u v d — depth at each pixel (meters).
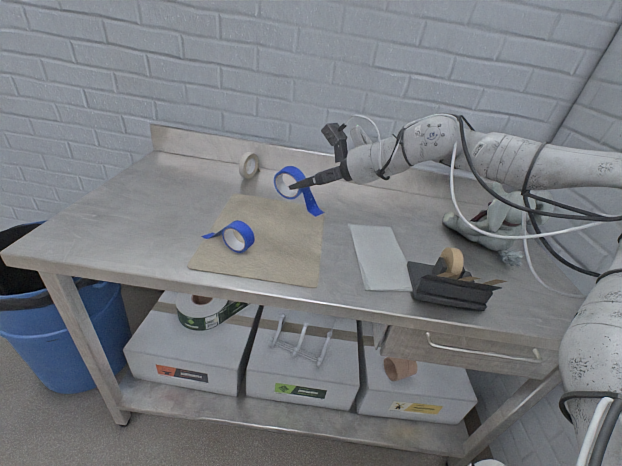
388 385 1.093
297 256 0.774
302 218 0.925
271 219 0.895
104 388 1.009
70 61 1.083
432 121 0.484
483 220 0.938
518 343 0.695
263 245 0.790
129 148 1.255
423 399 1.095
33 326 0.976
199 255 0.723
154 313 1.191
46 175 1.354
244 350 1.127
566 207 0.412
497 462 0.228
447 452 1.117
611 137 0.888
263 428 1.101
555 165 0.401
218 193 0.977
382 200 1.112
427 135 0.486
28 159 1.315
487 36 0.961
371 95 1.080
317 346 1.180
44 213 1.476
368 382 1.090
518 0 0.906
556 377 0.809
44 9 0.999
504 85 1.035
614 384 0.238
